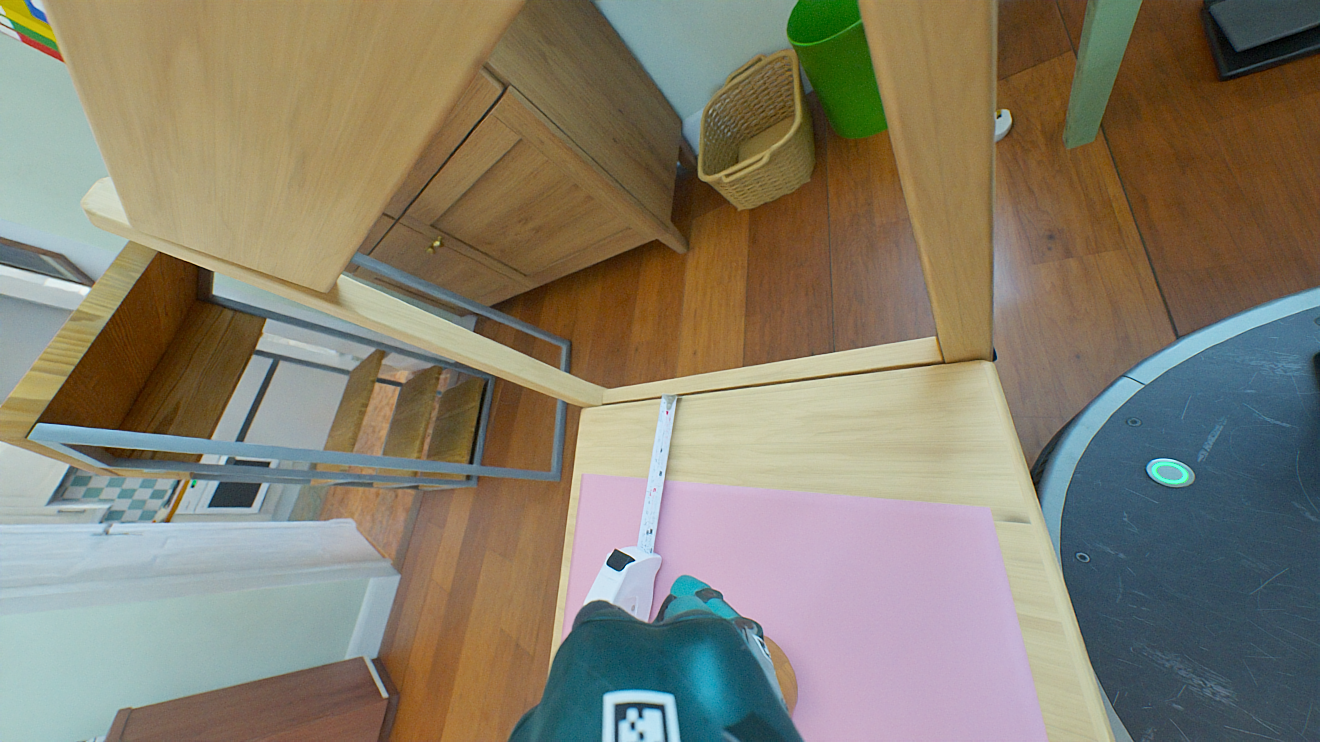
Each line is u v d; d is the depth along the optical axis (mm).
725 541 299
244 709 1177
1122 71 561
